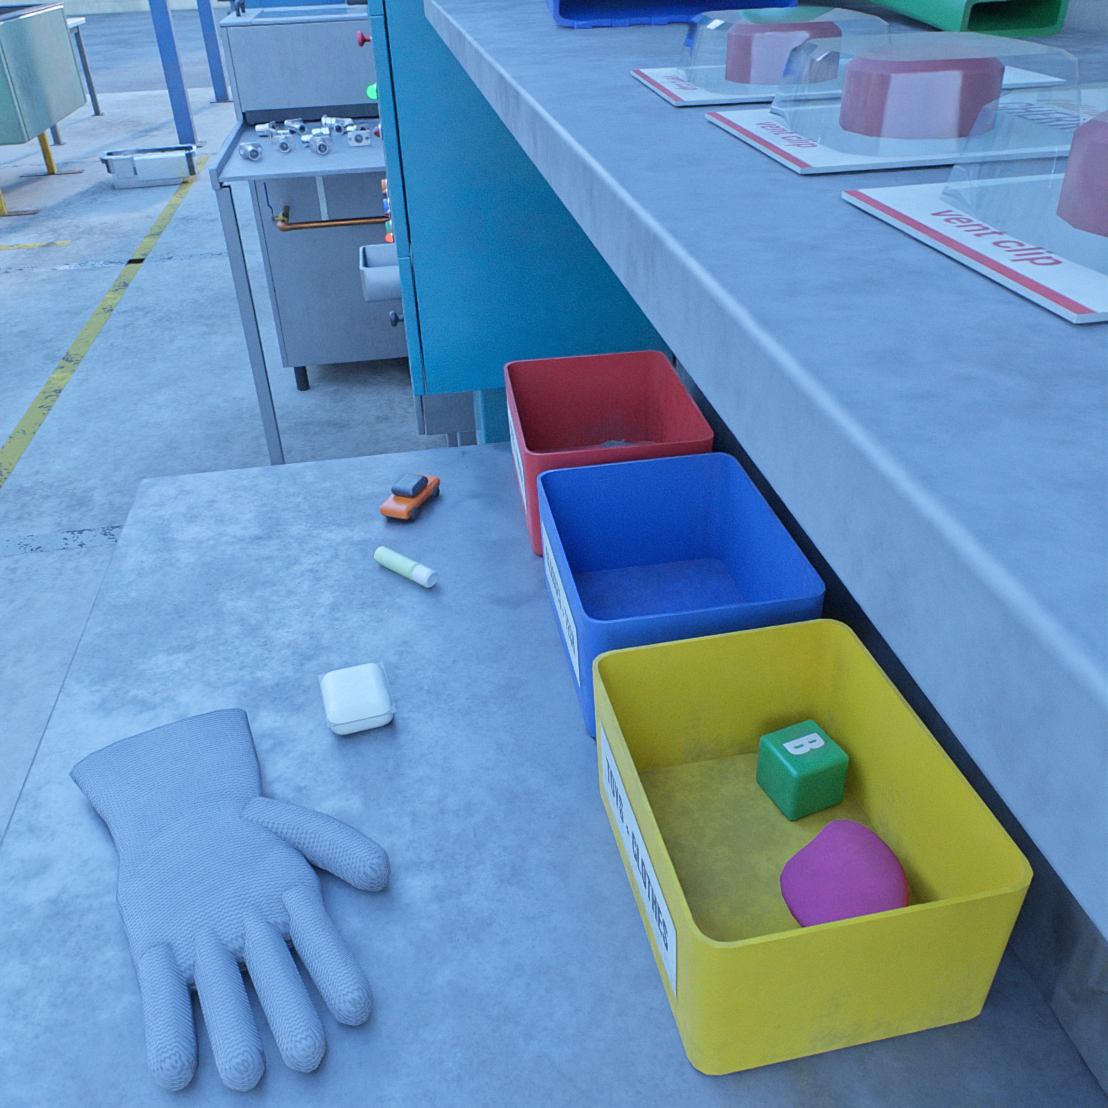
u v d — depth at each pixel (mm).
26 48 5772
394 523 937
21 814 642
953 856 519
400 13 979
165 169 6384
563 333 1175
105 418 3390
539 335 1172
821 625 620
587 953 543
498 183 1076
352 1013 498
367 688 702
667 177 222
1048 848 84
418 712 712
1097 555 89
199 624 811
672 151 246
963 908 446
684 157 239
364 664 727
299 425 3292
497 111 414
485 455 1050
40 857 611
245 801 613
